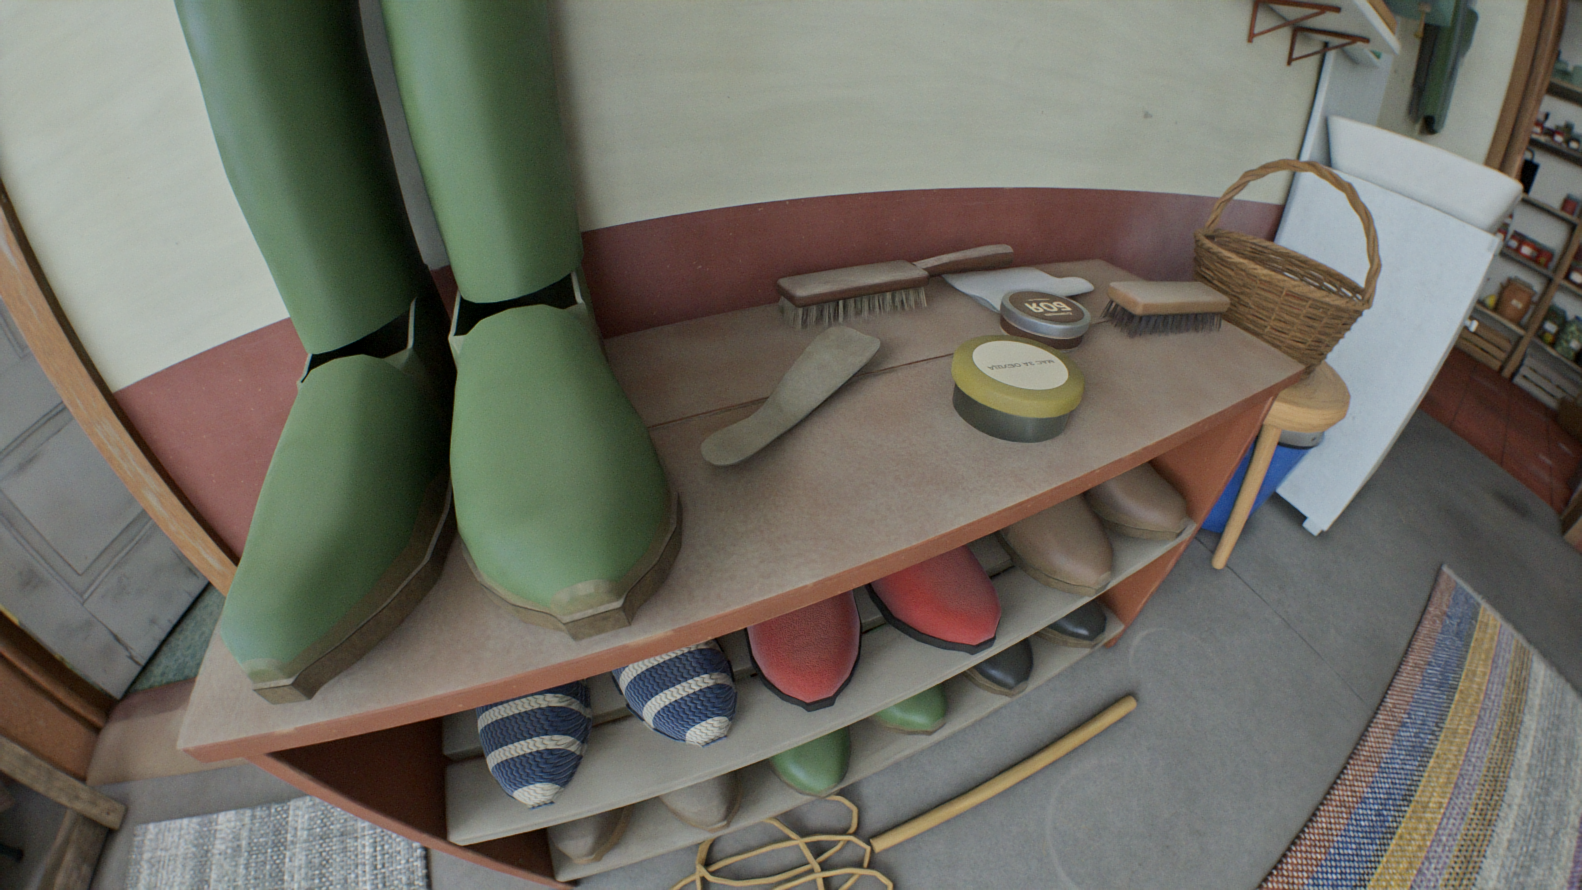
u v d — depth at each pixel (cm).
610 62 30.2
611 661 20.0
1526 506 77.2
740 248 43.1
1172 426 30.2
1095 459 27.9
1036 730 61.1
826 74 36.2
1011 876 46.8
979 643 39.7
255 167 15.6
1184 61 45.9
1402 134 80.0
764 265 44.9
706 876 48.0
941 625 39.8
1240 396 33.2
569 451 21.1
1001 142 45.6
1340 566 74.9
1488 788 33.7
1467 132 69.9
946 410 32.0
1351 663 59.0
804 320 42.8
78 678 43.4
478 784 32.3
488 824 29.9
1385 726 48.9
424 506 22.2
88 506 48.9
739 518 24.9
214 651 17.2
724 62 33.1
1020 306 38.9
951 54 38.2
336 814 48.0
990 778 56.7
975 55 38.9
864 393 33.7
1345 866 36.0
